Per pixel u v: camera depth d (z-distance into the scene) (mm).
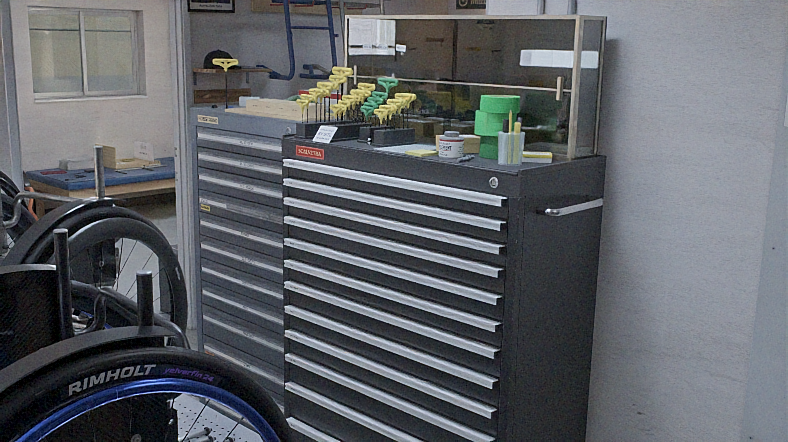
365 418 2935
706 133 2502
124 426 1163
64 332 1424
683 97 2535
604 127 2733
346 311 2953
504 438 2530
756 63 2374
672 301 2654
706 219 2539
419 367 2741
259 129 3343
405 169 2657
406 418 2818
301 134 3017
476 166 2463
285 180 3040
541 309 2550
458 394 2637
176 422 1221
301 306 3126
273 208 3355
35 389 1030
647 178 2654
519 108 2596
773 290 2419
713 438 2623
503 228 2424
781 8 2308
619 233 2749
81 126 8451
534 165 2497
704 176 2525
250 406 1208
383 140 2824
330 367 3066
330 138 2915
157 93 9005
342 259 2885
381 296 2777
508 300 2446
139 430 1180
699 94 2500
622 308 2781
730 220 2489
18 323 1398
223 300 3649
